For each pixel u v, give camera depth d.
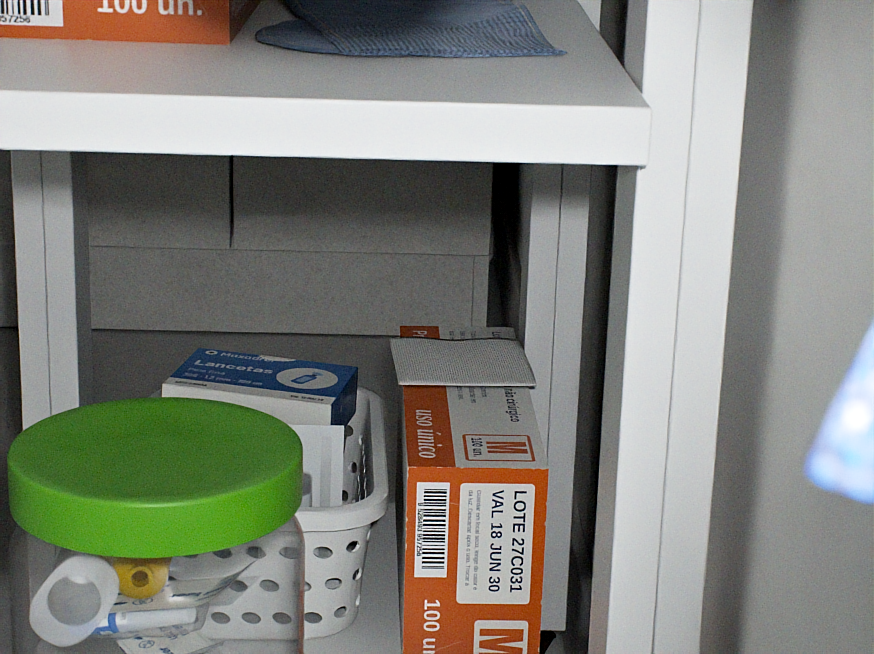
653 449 0.614
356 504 0.919
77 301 1.035
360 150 0.551
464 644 0.904
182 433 0.675
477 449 0.898
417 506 0.880
